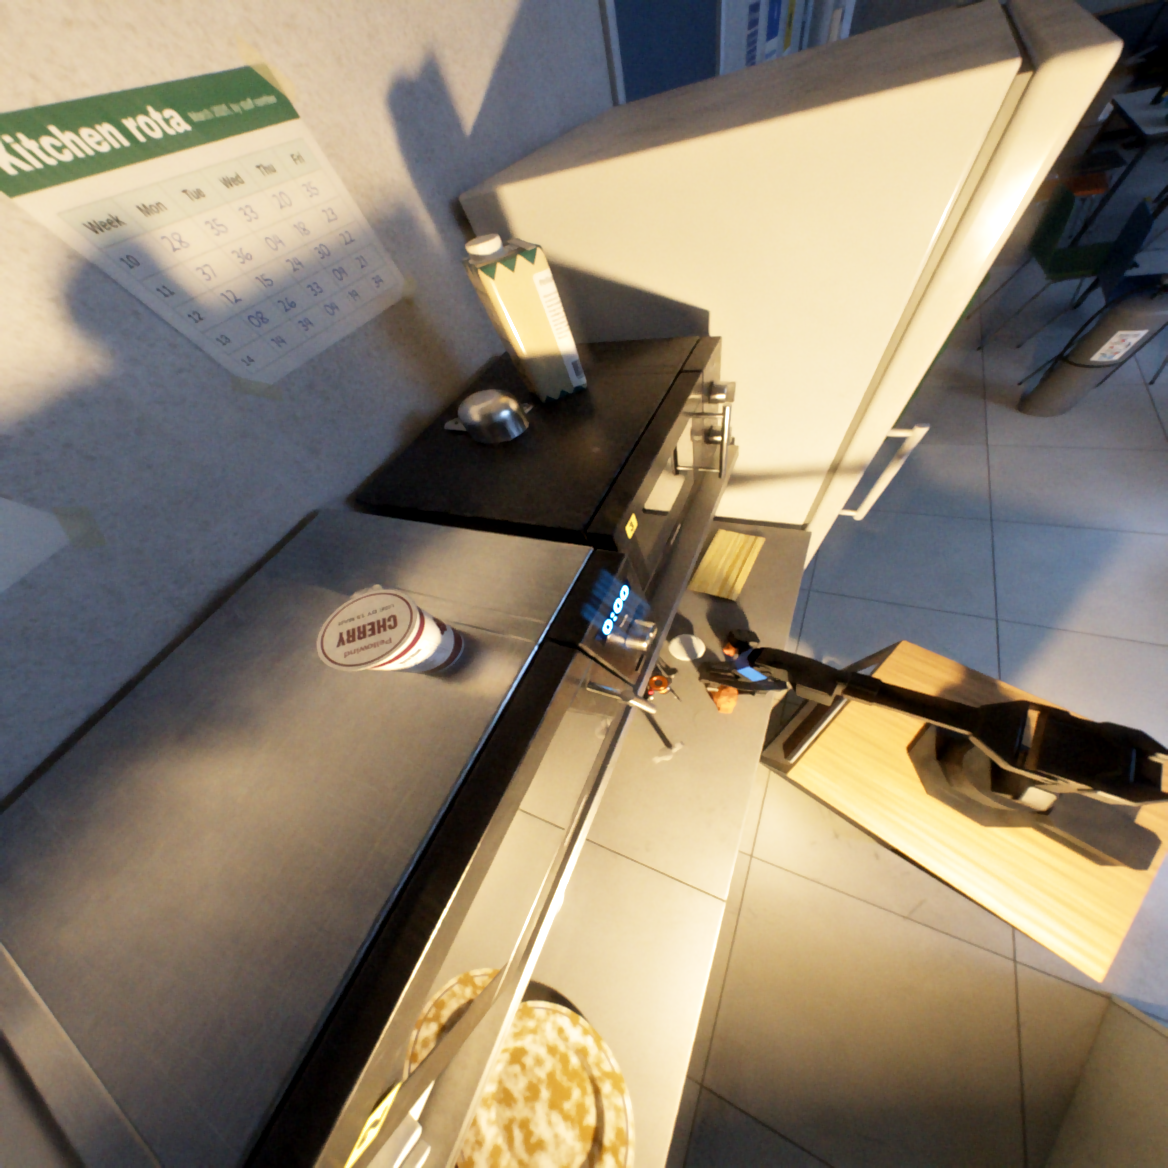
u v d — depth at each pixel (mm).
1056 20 377
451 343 605
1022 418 2101
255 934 224
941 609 1616
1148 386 2045
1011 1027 987
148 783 299
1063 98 325
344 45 395
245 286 377
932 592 1664
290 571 412
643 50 836
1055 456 1921
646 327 622
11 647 314
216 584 423
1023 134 348
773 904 1211
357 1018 195
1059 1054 949
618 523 380
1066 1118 894
